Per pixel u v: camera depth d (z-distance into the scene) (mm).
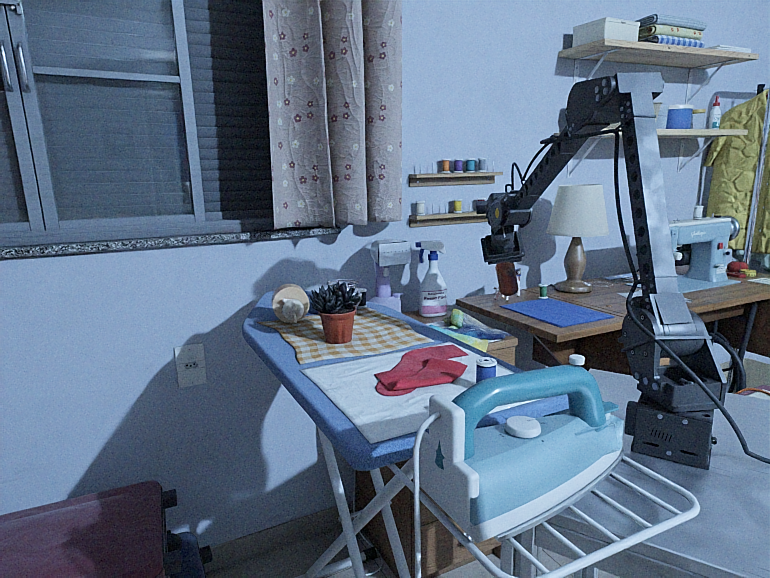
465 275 1879
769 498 631
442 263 1825
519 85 1827
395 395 782
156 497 1238
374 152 1523
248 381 1589
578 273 1830
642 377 741
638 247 776
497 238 1303
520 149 1882
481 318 1950
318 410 748
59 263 1313
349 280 1242
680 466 697
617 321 1488
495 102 1796
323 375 867
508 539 524
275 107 1406
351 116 1427
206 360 1521
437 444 536
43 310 1318
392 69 1461
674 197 2300
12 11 1210
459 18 1676
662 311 723
